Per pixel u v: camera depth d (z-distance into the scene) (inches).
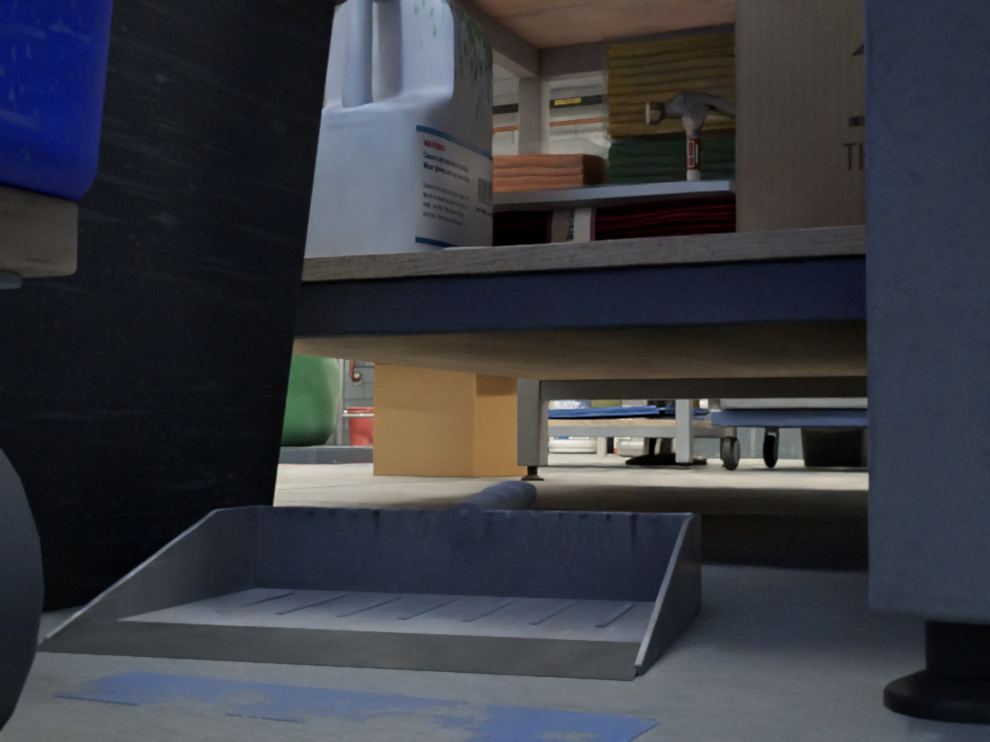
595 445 303.31
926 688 16.94
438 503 71.11
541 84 110.38
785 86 37.20
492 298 38.61
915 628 24.81
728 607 27.76
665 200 51.26
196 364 30.10
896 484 16.87
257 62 31.45
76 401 26.75
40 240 13.90
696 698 18.00
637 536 27.76
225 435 31.23
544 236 53.08
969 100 16.73
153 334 28.72
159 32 28.29
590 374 98.83
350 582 29.23
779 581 32.90
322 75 33.99
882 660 21.18
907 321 16.91
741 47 37.80
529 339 64.16
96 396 27.25
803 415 143.45
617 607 26.61
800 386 100.64
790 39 37.20
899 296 16.96
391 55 45.50
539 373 97.72
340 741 15.34
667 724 16.35
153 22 28.10
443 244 43.84
